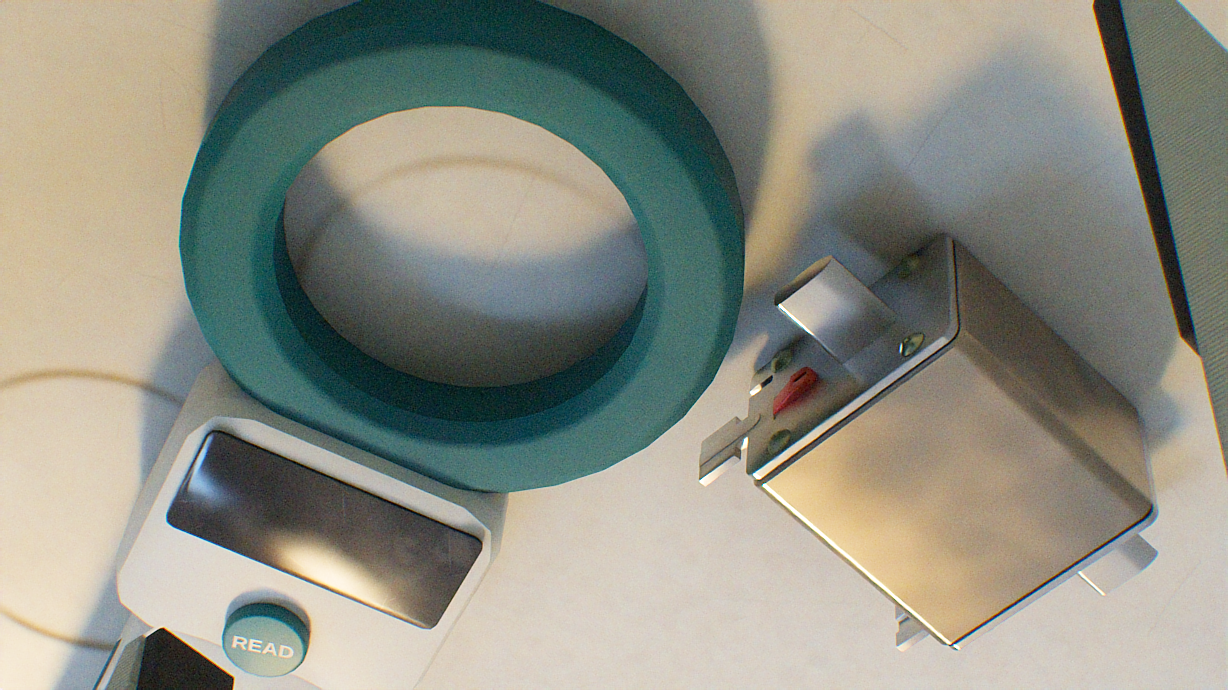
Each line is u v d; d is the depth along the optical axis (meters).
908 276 0.421
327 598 0.446
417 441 0.430
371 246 0.432
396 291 0.437
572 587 0.472
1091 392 0.426
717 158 0.403
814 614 0.471
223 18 0.410
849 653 0.476
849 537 0.423
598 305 0.436
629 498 0.459
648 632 0.476
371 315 0.440
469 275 0.434
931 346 0.401
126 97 0.419
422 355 0.444
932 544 0.422
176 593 0.448
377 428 0.429
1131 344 0.432
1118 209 0.417
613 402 0.422
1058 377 0.418
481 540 0.437
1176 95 0.143
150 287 0.440
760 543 0.462
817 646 0.475
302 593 0.445
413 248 0.432
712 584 0.469
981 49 0.403
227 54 0.413
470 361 0.444
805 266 0.428
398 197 0.426
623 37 0.406
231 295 0.416
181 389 0.452
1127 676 0.474
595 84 0.389
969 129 0.411
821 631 0.473
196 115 0.420
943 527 0.420
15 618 0.485
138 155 0.425
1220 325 0.126
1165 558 0.458
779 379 0.432
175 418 0.456
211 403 0.429
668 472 0.455
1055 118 0.409
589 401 0.424
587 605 0.474
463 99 0.392
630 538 0.464
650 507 0.460
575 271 0.432
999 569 0.424
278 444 0.428
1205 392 0.437
